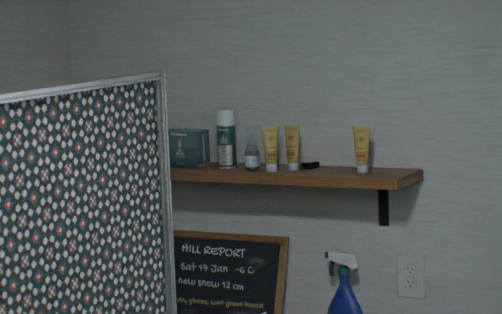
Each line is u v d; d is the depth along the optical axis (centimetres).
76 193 300.4
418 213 369.9
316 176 362.3
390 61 367.9
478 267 363.5
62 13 416.6
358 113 374.6
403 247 373.4
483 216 360.9
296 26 380.4
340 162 379.3
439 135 363.9
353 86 374.3
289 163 374.1
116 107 313.4
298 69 381.9
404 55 365.7
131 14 406.8
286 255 389.0
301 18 379.3
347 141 377.4
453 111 361.0
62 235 296.2
